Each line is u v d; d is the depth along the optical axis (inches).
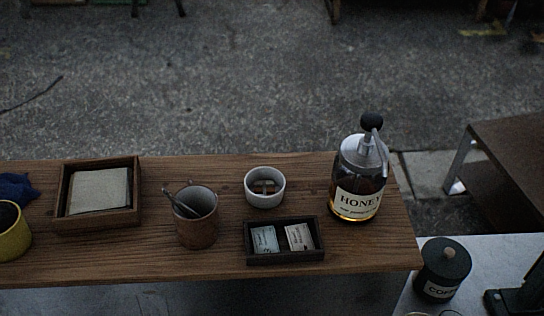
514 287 45.28
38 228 36.82
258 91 122.41
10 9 145.83
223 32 140.53
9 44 133.36
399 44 138.85
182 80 124.59
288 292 38.35
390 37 141.23
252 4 151.94
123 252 35.59
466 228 95.06
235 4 151.64
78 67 127.11
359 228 37.67
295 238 36.13
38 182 39.92
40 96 118.67
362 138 34.17
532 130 88.84
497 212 89.78
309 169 41.77
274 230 36.68
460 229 94.86
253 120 114.89
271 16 147.35
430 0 156.92
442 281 41.49
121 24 141.90
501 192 93.15
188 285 36.61
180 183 40.28
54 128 111.08
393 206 39.25
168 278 34.66
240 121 114.52
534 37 143.11
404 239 37.08
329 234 37.20
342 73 128.60
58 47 133.04
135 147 107.66
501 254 47.73
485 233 94.37
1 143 107.33
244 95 121.13
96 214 35.66
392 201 39.61
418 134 113.19
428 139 112.12
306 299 39.31
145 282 34.82
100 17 144.19
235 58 131.87
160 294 37.23
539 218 76.07
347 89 123.99
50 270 34.41
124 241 36.24
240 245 36.29
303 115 116.62
